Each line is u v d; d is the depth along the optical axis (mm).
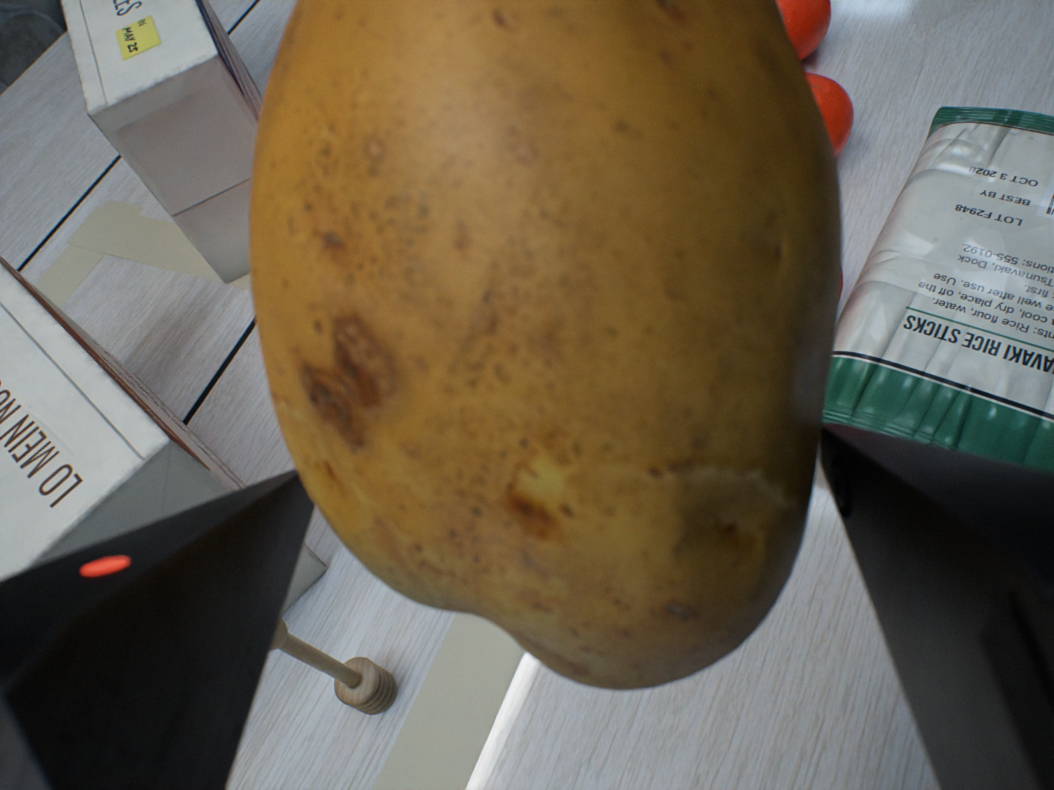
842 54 524
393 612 382
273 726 365
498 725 345
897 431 343
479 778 336
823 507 367
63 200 611
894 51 516
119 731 71
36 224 602
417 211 76
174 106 425
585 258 73
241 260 515
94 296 546
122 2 464
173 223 570
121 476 280
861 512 95
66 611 69
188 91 423
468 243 75
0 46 1002
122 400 298
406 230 77
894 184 459
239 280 525
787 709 326
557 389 76
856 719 319
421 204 76
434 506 86
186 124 435
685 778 320
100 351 396
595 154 73
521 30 73
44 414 303
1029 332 339
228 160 461
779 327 82
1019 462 329
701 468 81
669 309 75
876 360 349
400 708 358
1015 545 61
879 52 518
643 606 86
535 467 79
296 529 113
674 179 74
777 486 90
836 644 336
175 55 421
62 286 558
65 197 613
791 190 83
